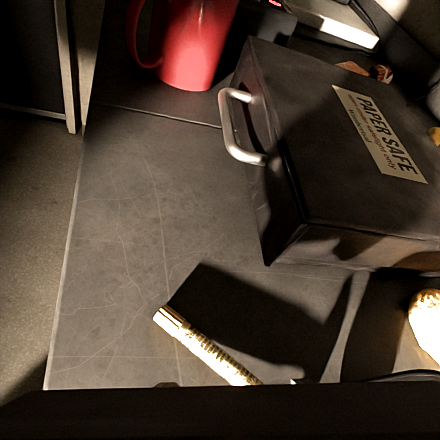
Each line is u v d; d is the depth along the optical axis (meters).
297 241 0.191
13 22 1.063
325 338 0.207
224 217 0.241
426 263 0.236
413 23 0.621
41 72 1.214
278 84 0.259
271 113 0.231
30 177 1.191
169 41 0.291
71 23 1.122
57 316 0.161
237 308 0.198
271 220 0.213
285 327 0.202
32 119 1.366
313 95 0.270
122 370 0.156
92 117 0.257
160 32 0.291
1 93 1.262
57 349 0.152
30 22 1.070
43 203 1.145
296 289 0.223
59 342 0.154
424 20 0.599
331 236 0.190
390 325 0.233
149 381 0.157
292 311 0.211
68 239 0.188
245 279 0.213
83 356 0.154
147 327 0.172
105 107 0.270
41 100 1.309
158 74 0.321
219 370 0.161
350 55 0.606
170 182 0.243
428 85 0.567
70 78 1.189
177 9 0.269
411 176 0.241
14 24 1.068
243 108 0.293
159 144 0.265
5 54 1.143
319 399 0.054
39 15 1.056
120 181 0.227
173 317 0.168
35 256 1.022
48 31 1.100
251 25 0.387
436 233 0.206
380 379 0.152
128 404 0.055
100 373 0.152
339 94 0.291
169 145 0.269
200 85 0.330
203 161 0.271
